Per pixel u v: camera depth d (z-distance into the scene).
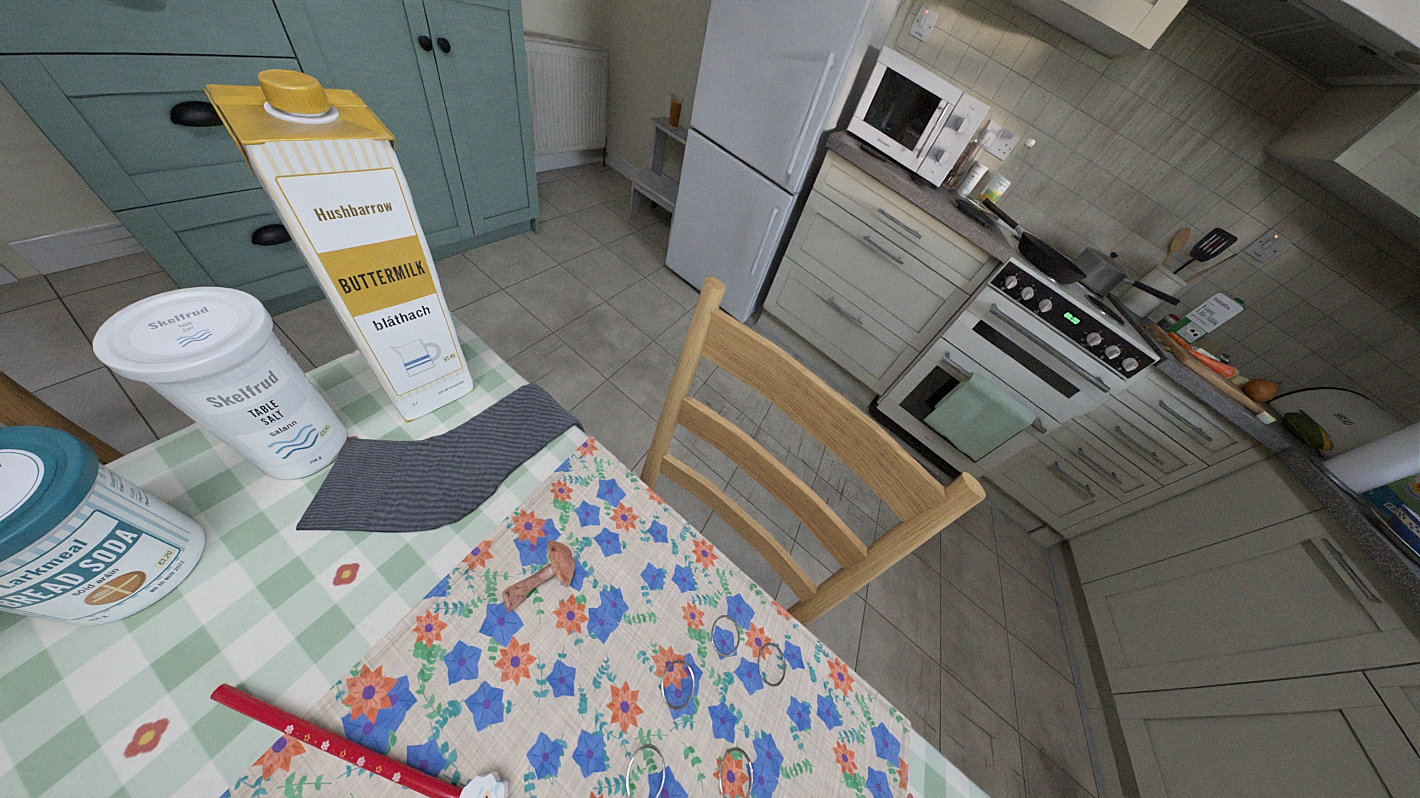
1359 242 1.067
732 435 0.475
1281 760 0.780
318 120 0.187
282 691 0.204
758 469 0.482
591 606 0.285
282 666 0.210
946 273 1.317
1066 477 1.440
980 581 1.435
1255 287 1.244
